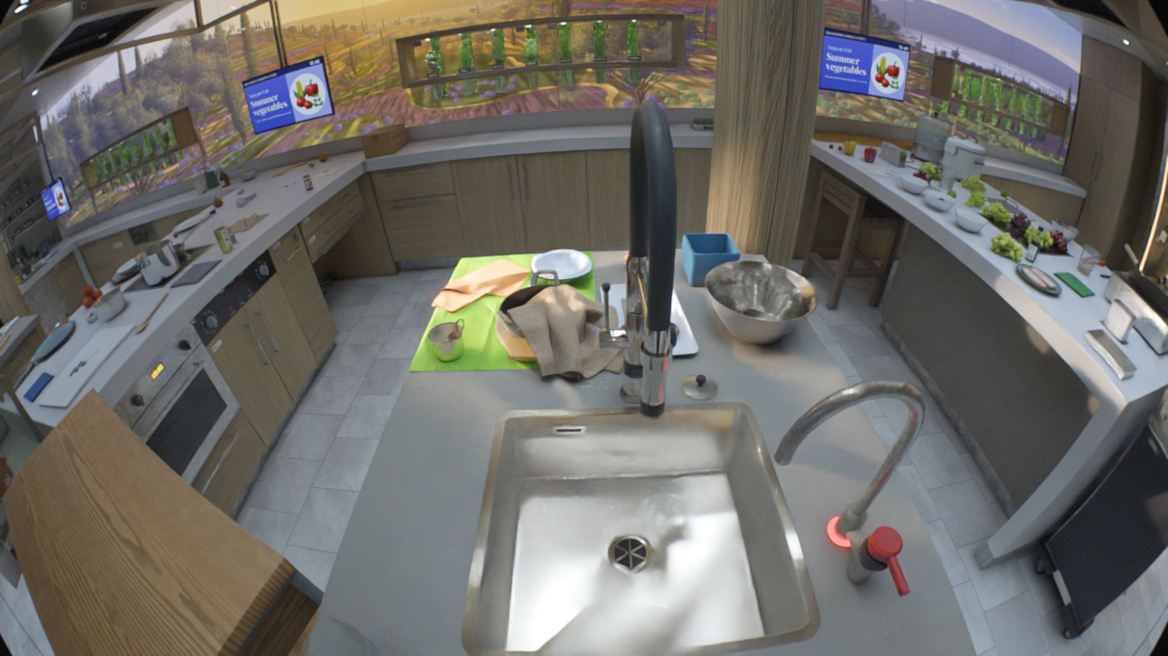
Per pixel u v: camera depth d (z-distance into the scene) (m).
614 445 0.870
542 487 0.915
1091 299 0.990
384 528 0.629
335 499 1.655
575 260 1.262
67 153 2.601
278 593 0.490
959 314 1.672
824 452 0.702
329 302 2.993
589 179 2.828
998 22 2.120
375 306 2.900
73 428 0.654
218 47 2.403
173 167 2.954
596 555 0.781
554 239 3.089
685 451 0.884
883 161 2.257
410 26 2.522
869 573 0.480
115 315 1.237
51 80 1.526
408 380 0.917
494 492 0.689
